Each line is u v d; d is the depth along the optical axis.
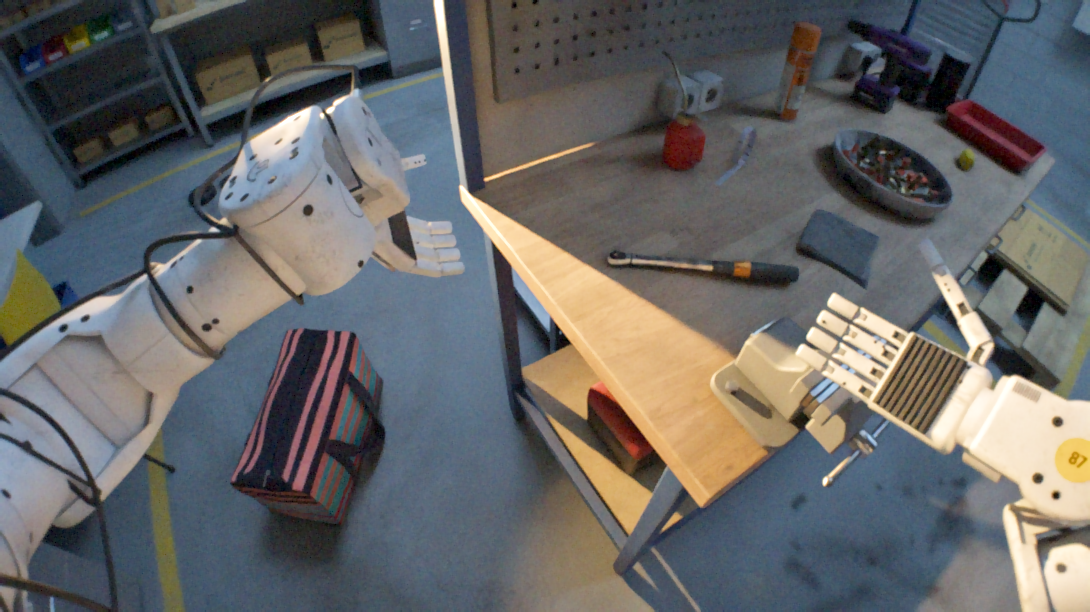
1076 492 0.200
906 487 1.306
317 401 1.250
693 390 0.609
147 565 1.145
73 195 2.570
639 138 1.013
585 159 0.957
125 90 2.462
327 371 1.333
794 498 1.324
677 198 0.872
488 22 0.698
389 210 0.437
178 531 1.232
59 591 0.143
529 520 1.321
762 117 1.096
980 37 3.086
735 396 0.585
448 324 1.802
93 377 0.273
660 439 0.570
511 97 0.797
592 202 0.865
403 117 2.886
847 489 1.326
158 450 1.415
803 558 1.199
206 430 1.481
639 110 1.001
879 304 0.697
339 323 1.808
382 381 1.617
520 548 1.266
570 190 0.889
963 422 0.299
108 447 0.286
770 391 0.566
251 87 2.877
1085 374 1.516
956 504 1.242
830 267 0.753
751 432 0.557
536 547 1.268
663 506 0.714
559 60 0.793
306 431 1.185
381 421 1.533
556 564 1.234
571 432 1.267
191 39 2.816
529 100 0.846
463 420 1.540
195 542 1.216
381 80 3.306
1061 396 1.459
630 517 1.109
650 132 1.031
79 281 1.998
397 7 2.905
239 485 1.085
